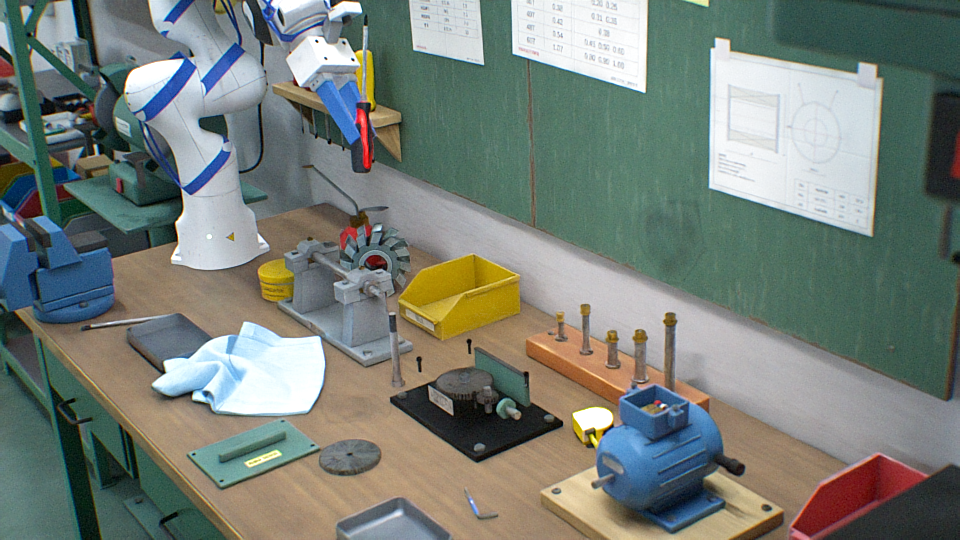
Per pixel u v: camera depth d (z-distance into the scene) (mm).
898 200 1373
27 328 4106
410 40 2131
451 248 2267
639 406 1458
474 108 2023
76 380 2101
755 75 1497
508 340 1965
